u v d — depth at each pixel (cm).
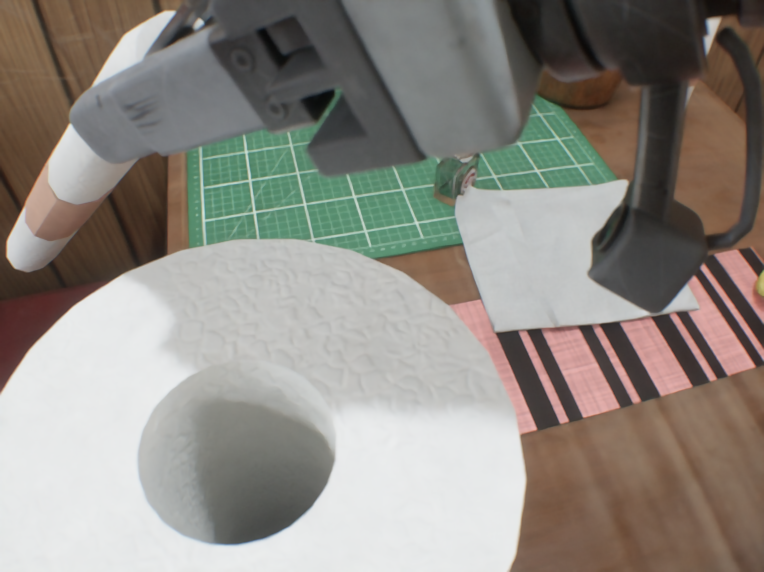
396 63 7.2
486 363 12.6
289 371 12.5
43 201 18.5
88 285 90.0
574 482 39.1
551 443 41.0
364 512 10.5
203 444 14.4
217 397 13.5
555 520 37.4
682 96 8.8
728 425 41.6
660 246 10.5
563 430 41.7
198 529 15.1
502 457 11.2
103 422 11.5
